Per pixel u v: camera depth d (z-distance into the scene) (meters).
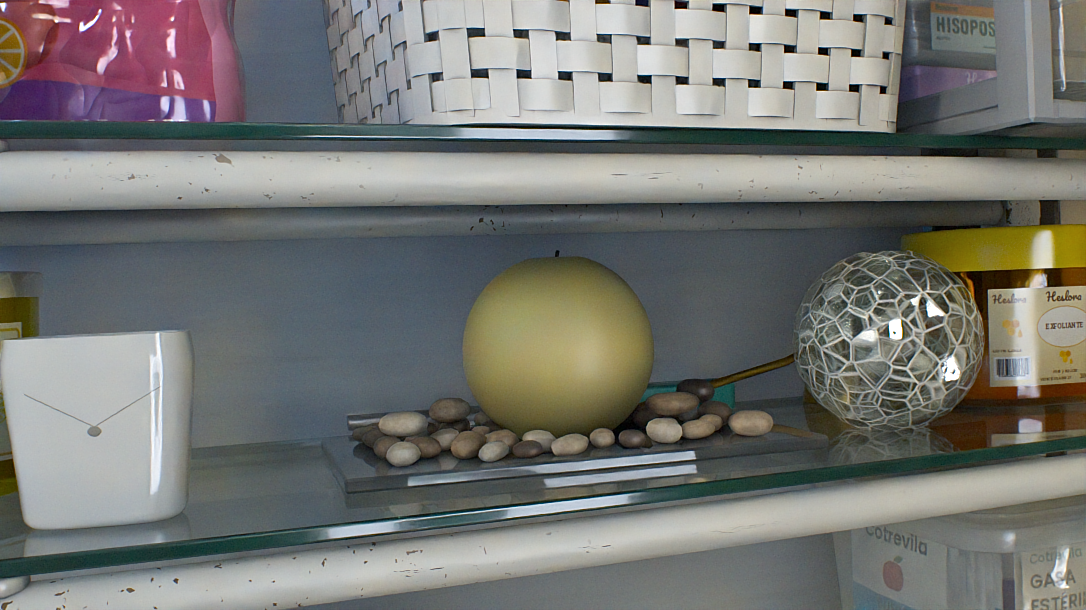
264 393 0.489
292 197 0.284
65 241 0.422
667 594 0.562
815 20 0.337
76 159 0.265
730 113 0.328
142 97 0.349
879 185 0.349
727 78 0.327
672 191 0.323
